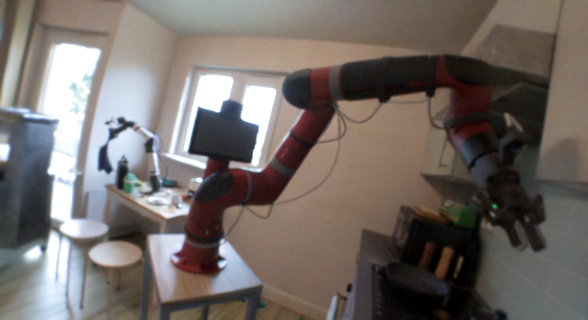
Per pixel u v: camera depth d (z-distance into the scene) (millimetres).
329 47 1843
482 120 407
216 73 2307
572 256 505
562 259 531
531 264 644
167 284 612
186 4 1671
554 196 621
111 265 1150
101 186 1965
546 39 404
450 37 1323
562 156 338
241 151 816
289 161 770
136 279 1666
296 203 1884
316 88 524
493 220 304
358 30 1572
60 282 1322
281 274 1902
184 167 2278
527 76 431
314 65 1879
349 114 1774
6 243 1170
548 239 601
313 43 1889
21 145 1150
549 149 376
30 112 1367
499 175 333
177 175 2306
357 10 1349
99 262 1133
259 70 2084
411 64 412
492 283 828
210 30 2092
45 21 1713
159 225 2262
